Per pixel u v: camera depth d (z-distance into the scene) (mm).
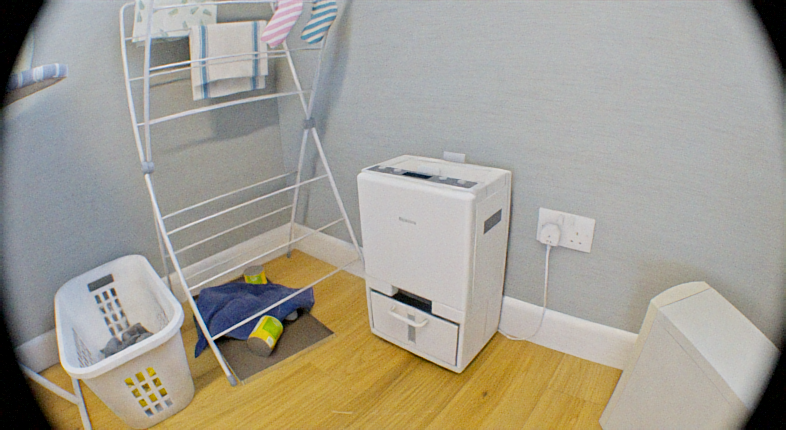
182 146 1140
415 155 1074
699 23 481
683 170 615
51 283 773
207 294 1135
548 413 735
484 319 901
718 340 398
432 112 991
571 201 819
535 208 887
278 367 933
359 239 1347
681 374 428
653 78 602
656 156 651
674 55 551
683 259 659
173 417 710
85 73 774
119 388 573
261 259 1493
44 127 693
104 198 929
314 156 1368
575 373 843
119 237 993
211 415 744
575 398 761
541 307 952
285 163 1506
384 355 989
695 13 478
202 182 1233
